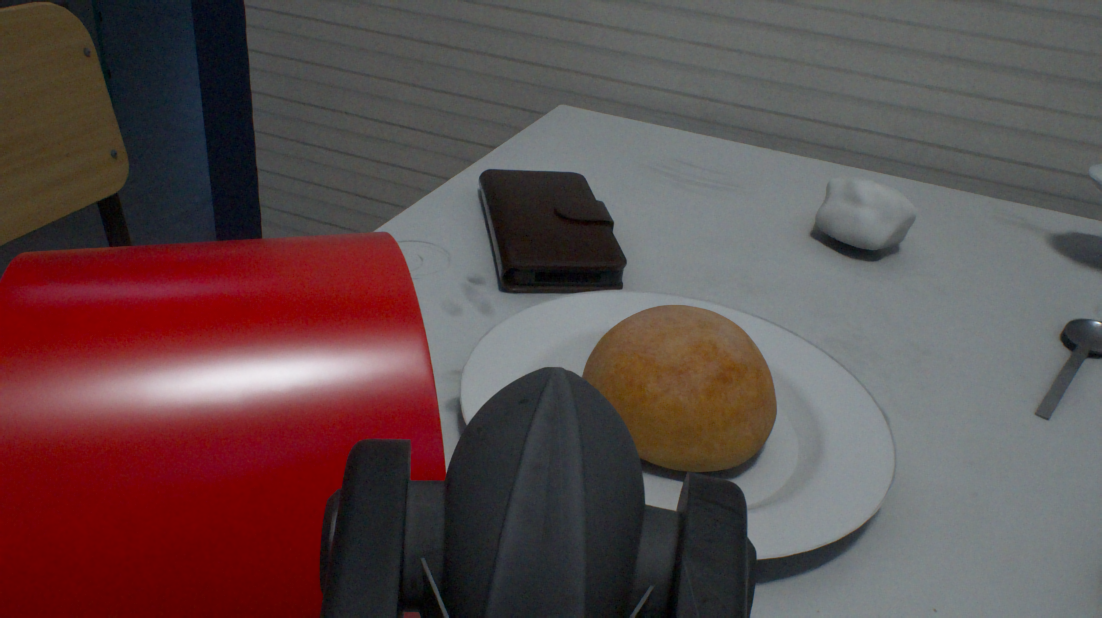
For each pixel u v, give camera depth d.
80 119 0.803
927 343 0.500
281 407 0.202
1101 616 0.328
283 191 1.076
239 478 0.195
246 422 0.198
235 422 0.197
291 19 0.960
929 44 0.738
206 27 1.007
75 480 0.184
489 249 0.549
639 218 0.616
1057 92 0.718
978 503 0.379
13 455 0.182
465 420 0.363
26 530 0.180
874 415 0.399
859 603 0.322
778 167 0.744
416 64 0.927
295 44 0.972
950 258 0.611
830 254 0.596
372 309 0.221
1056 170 0.745
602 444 0.085
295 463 0.200
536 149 0.721
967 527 0.365
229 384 0.200
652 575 0.087
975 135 0.756
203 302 0.212
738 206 0.656
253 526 0.196
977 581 0.338
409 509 0.088
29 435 0.184
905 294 0.553
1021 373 0.481
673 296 0.479
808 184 0.714
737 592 0.077
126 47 3.452
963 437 0.422
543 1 0.845
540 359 0.421
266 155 1.059
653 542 0.088
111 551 0.186
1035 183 0.756
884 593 0.327
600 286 0.514
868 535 0.354
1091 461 0.415
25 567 0.181
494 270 0.524
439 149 0.965
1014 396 0.460
